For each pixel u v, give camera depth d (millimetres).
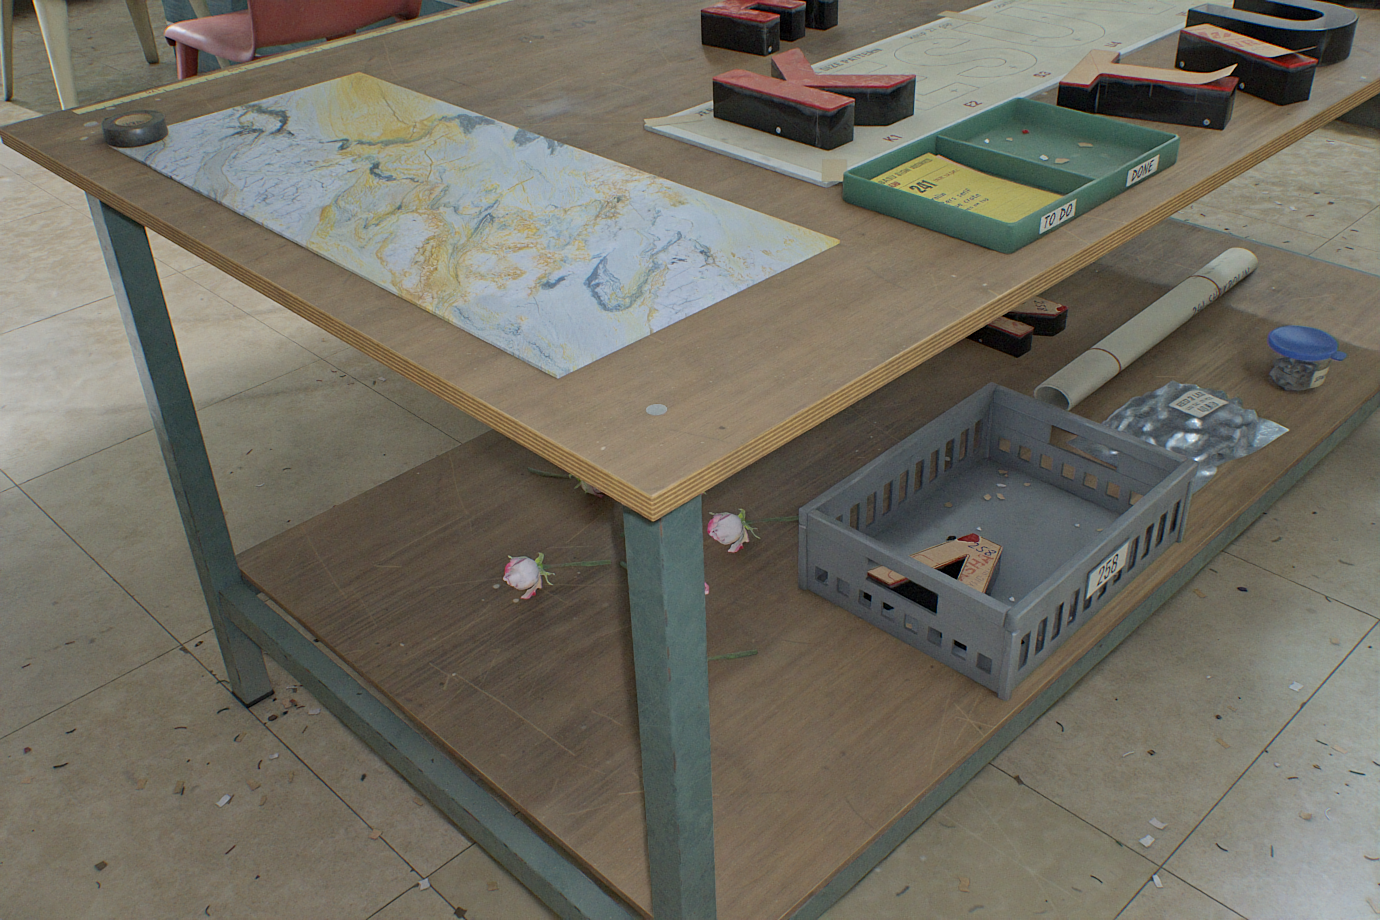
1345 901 1488
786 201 1157
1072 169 1184
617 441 841
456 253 1083
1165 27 1533
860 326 959
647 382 902
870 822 1334
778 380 898
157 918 1526
